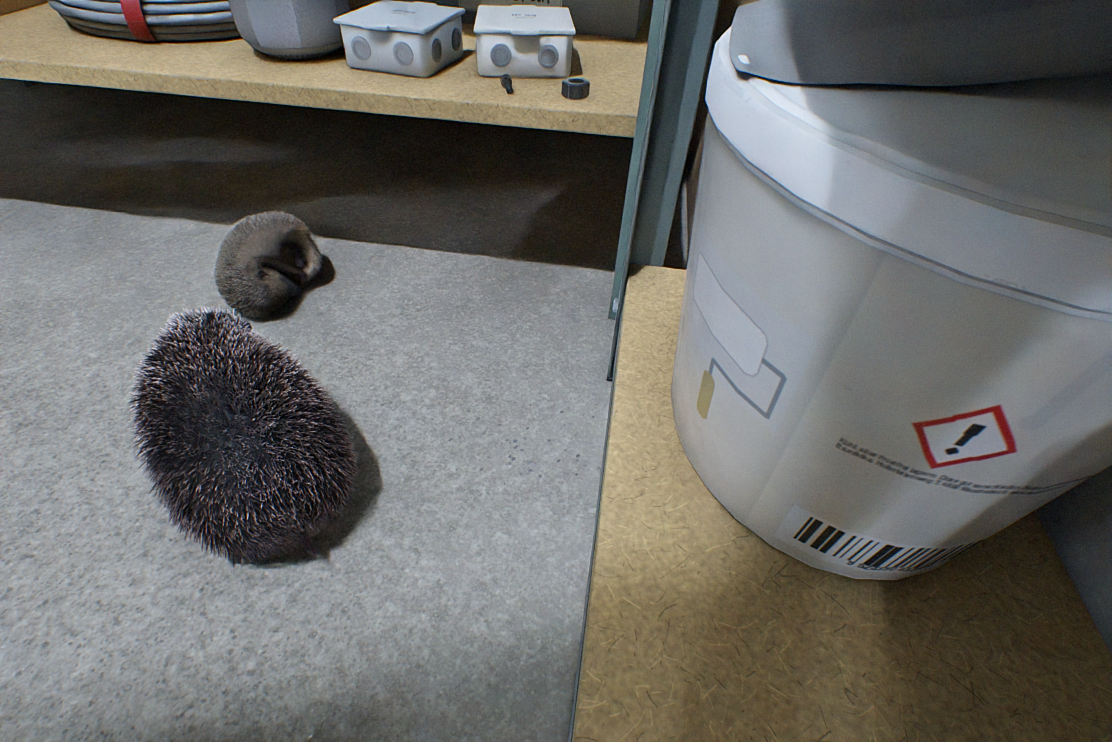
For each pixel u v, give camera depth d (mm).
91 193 746
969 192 136
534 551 392
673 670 235
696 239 257
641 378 361
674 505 293
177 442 341
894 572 255
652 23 395
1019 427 166
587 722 220
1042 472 182
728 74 200
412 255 660
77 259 634
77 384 495
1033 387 154
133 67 501
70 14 550
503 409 488
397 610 360
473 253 667
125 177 782
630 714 223
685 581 263
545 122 464
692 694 229
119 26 545
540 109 458
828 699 229
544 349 546
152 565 377
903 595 261
